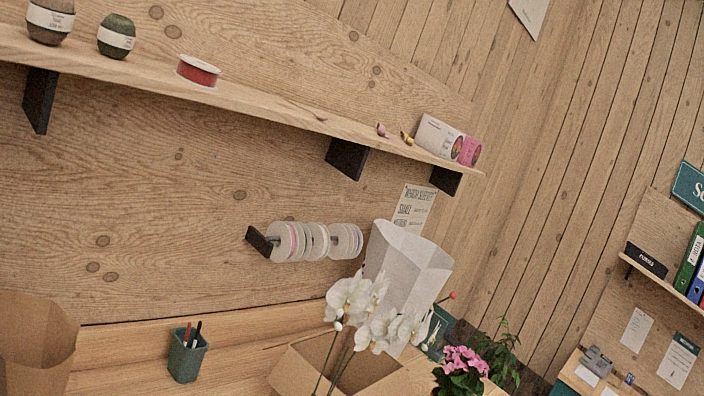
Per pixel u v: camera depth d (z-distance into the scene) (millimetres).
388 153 1721
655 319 2536
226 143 1161
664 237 2532
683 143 2486
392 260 1565
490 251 3203
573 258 2904
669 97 2541
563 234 2969
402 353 1896
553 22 2551
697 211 2399
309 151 1403
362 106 1505
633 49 2681
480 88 2126
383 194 1806
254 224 1350
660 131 2580
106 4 793
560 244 2959
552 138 3013
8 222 789
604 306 2744
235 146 1187
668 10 2522
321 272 1700
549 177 3020
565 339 2903
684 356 2394
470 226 2704
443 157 1739
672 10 2505
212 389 1231
